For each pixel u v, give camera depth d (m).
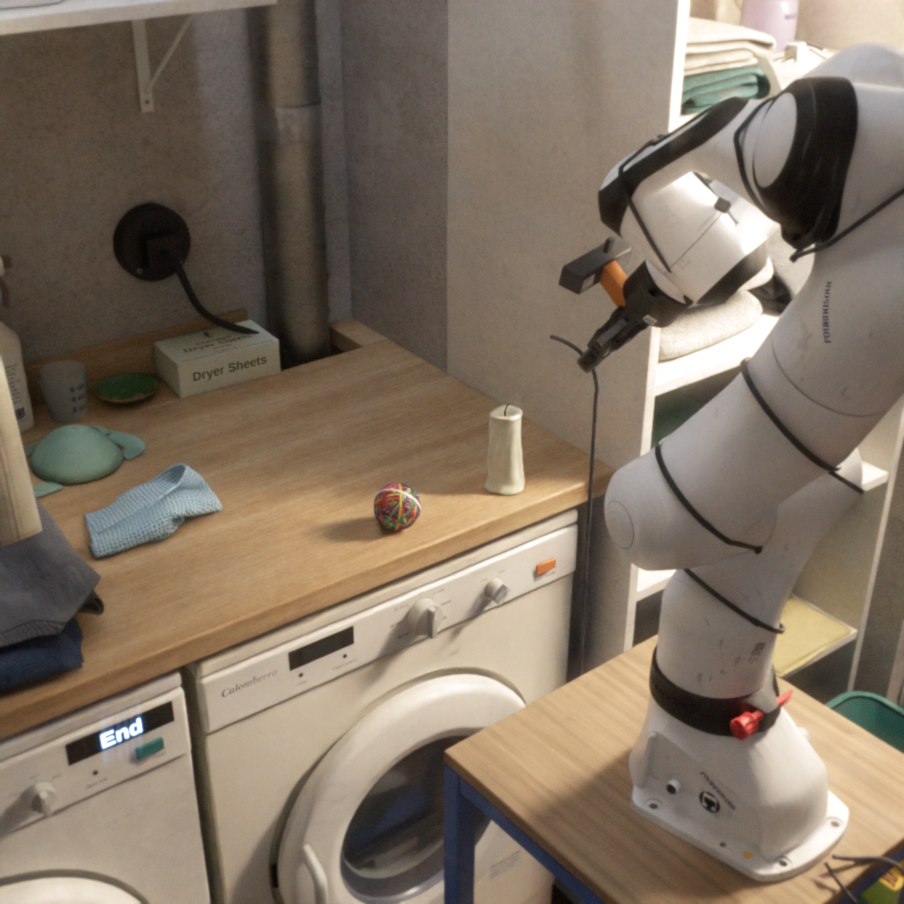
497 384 1.936
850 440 0.960
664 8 1.444
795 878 1.146
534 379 1.854
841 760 1.285
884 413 0.945
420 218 1.979
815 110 0.850
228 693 1.484
